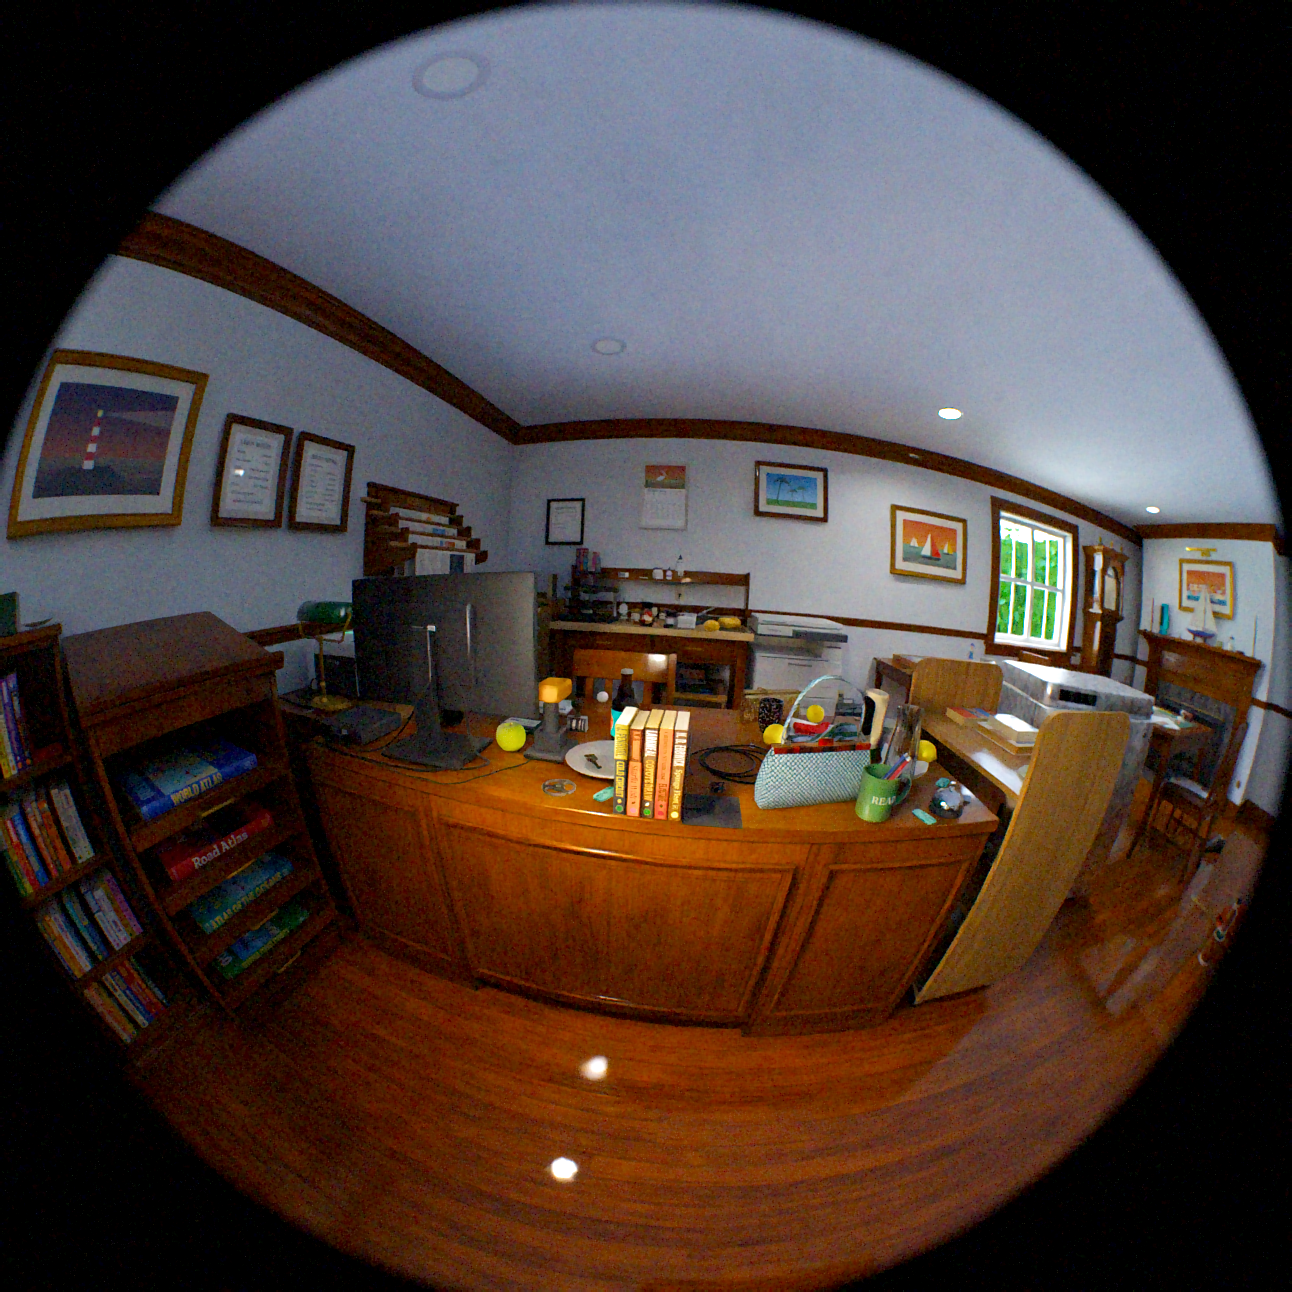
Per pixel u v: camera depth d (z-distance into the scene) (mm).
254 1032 466
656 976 816
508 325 1515
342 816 897
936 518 2646
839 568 2890
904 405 1908
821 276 1007
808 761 761
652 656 1569
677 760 717
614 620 2770
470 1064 678
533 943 854
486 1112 535
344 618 1106
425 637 874
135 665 461
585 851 761
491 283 1162
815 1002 769
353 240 674
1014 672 1353
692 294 1284
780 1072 681
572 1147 470
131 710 377
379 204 549
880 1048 676
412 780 819
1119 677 2393
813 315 1287
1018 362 1004
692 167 574
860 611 2914
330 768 872
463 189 601
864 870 684
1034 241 320
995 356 1059
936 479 2605
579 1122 550
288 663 1314
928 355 1304
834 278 997
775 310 1313
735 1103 601
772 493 2859
